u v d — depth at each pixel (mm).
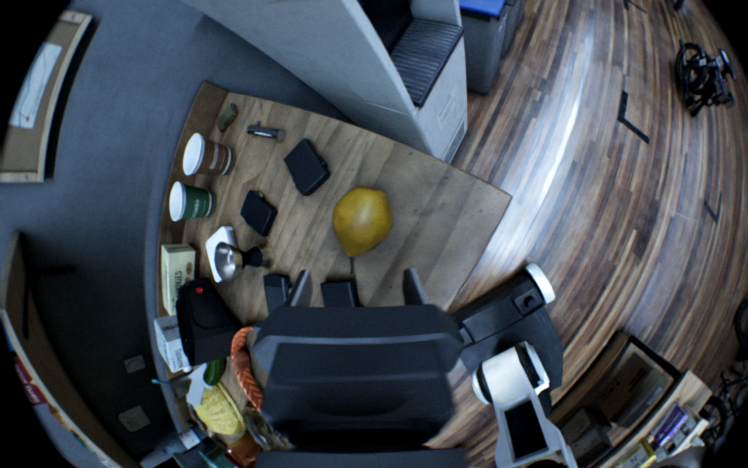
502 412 426
